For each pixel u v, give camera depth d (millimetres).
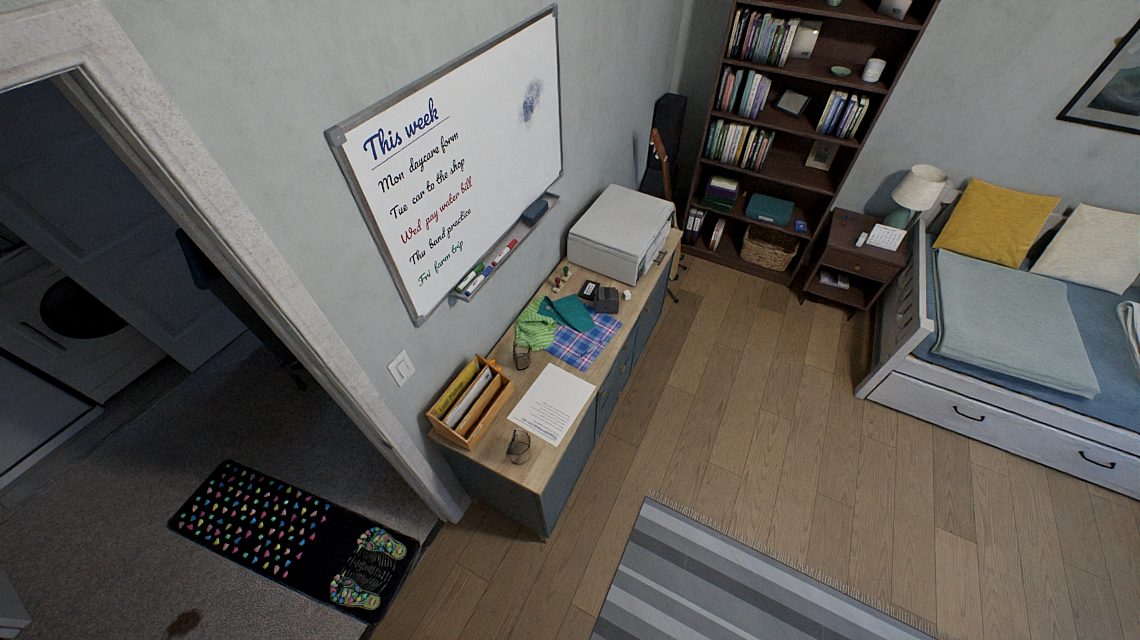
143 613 1851
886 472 2291
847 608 1899
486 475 1620
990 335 2112
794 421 2468
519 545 2041
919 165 2405
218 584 1922
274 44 711
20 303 1977
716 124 2617
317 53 776
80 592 1895
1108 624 1883
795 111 2486
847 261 2607
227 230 735
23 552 1988
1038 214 2302
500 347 1787
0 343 1995
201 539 2028
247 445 2326
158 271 2265
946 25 2075
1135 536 2111
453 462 1717
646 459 2314
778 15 2309
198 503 2126
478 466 1577
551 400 1634
